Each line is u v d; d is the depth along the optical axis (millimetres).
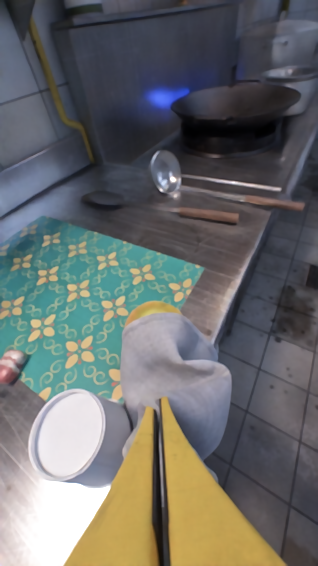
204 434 162
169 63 876
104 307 355
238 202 508
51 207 587
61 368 297
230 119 615
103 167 721
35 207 596
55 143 645
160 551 58
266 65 975
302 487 763
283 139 760
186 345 249
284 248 1505
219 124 646
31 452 164
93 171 709
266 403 934
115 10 689
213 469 817
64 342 322
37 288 398
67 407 187
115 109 726
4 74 513
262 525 717
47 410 187
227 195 514
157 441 95
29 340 331
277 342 1095
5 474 231
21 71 538
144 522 58
